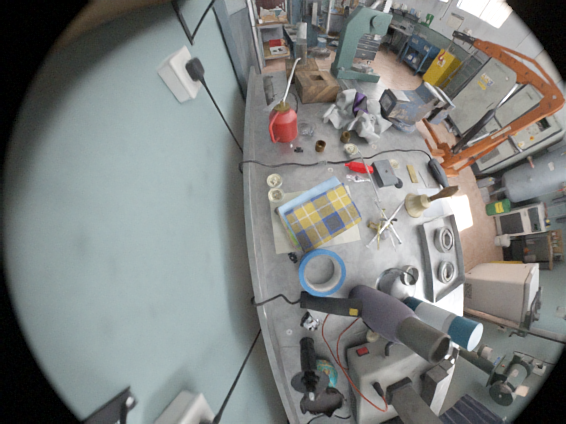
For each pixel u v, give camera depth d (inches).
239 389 6.99
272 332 10.12
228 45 12.18
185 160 8.30
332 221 12.46
